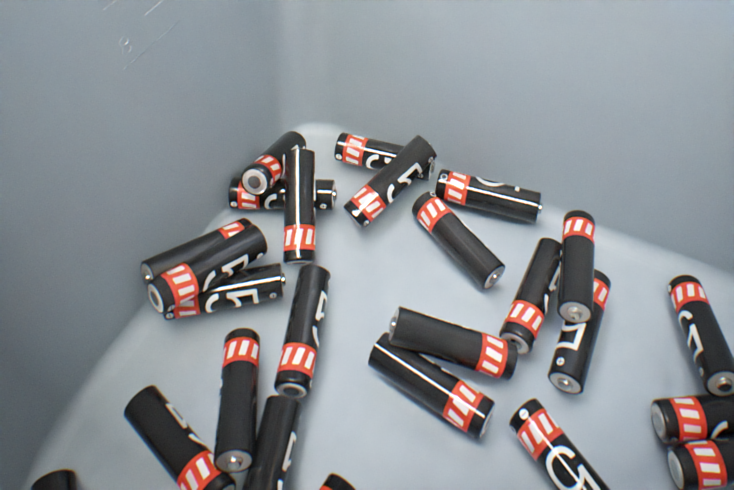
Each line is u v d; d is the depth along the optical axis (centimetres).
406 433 27.6
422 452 27.0
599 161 32.6
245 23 32.8
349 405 28.3
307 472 26.5
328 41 36.5
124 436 27.4
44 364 26.1
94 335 28.4
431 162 35.5
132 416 26.3
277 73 36.5
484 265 30.9
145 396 26.7
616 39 29.3
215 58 31.3
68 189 25.2
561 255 30.7
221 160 33.7
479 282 31.0
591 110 31.4
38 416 26.2
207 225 34.0
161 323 30.9
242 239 30.6
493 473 26.5
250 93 34.6
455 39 32.9
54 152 24.2
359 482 26.3
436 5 32.4
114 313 29.2
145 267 29.5
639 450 27.2
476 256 31.3
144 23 26.7
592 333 28.8
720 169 30.0
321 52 37.0
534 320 29.1
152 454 26.9
